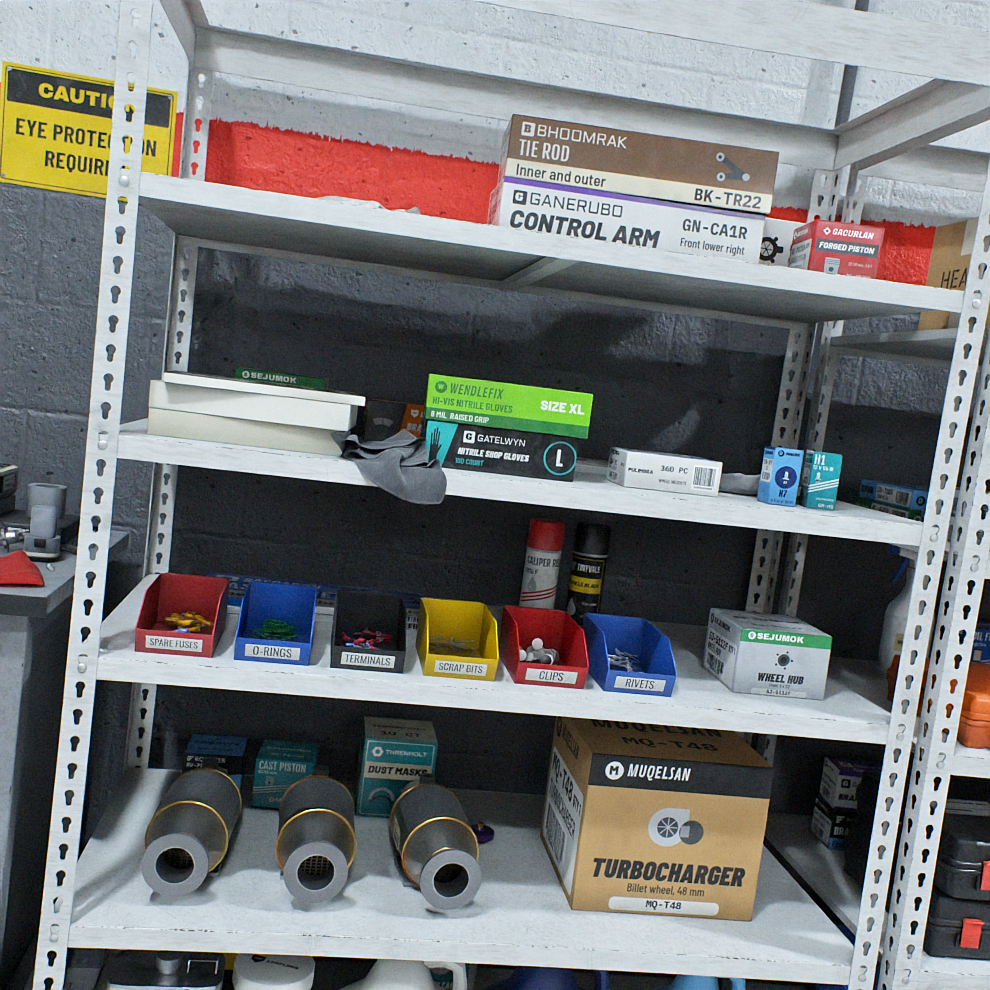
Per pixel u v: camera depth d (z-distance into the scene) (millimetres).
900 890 1718
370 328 2164
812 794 2405
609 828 1755
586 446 2247
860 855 1993
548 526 1999
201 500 2162
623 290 1985
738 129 2134
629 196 1643
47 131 2046
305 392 1562
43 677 1885
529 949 1636
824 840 2177
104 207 2076
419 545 2228
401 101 2048
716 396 2270
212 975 1728
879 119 2001
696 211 1658
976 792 1992
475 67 2130
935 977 1727
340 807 1759
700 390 2264
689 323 2244
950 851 1753
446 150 2141
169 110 2068
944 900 1762
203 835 1668
